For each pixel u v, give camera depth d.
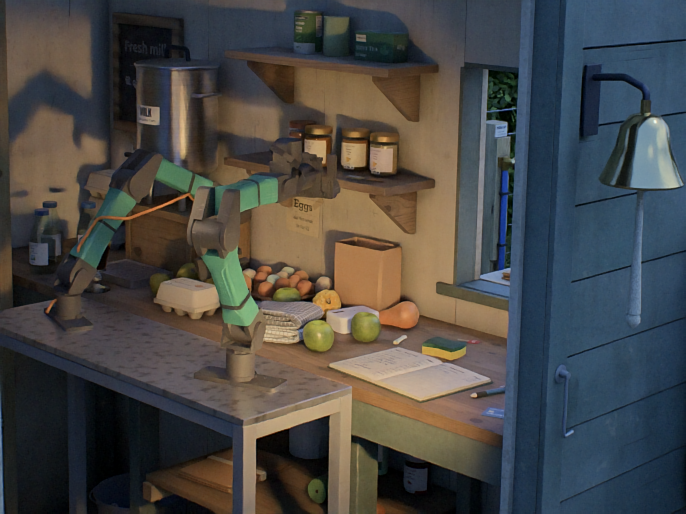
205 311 3.675
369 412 3.127
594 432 2.361
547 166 2.160
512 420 2.254
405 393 3.085
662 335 2.472
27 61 4.325
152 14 4.358
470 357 3.372
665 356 2.488
